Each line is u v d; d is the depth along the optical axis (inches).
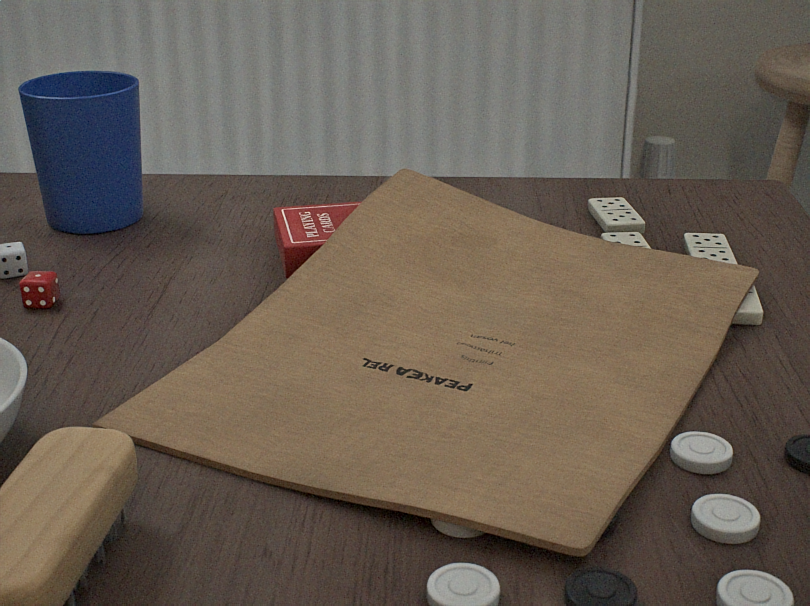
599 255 24.44
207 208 28.69
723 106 63.32
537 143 59.65
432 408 18.98
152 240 26.66
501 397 19.37
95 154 26.15
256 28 57.83
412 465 17.20
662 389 19.60
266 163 60.77
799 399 19.55
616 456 17.46
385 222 24.76
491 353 20.86
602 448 17.72
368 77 58.39
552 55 57.47
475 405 19.12
